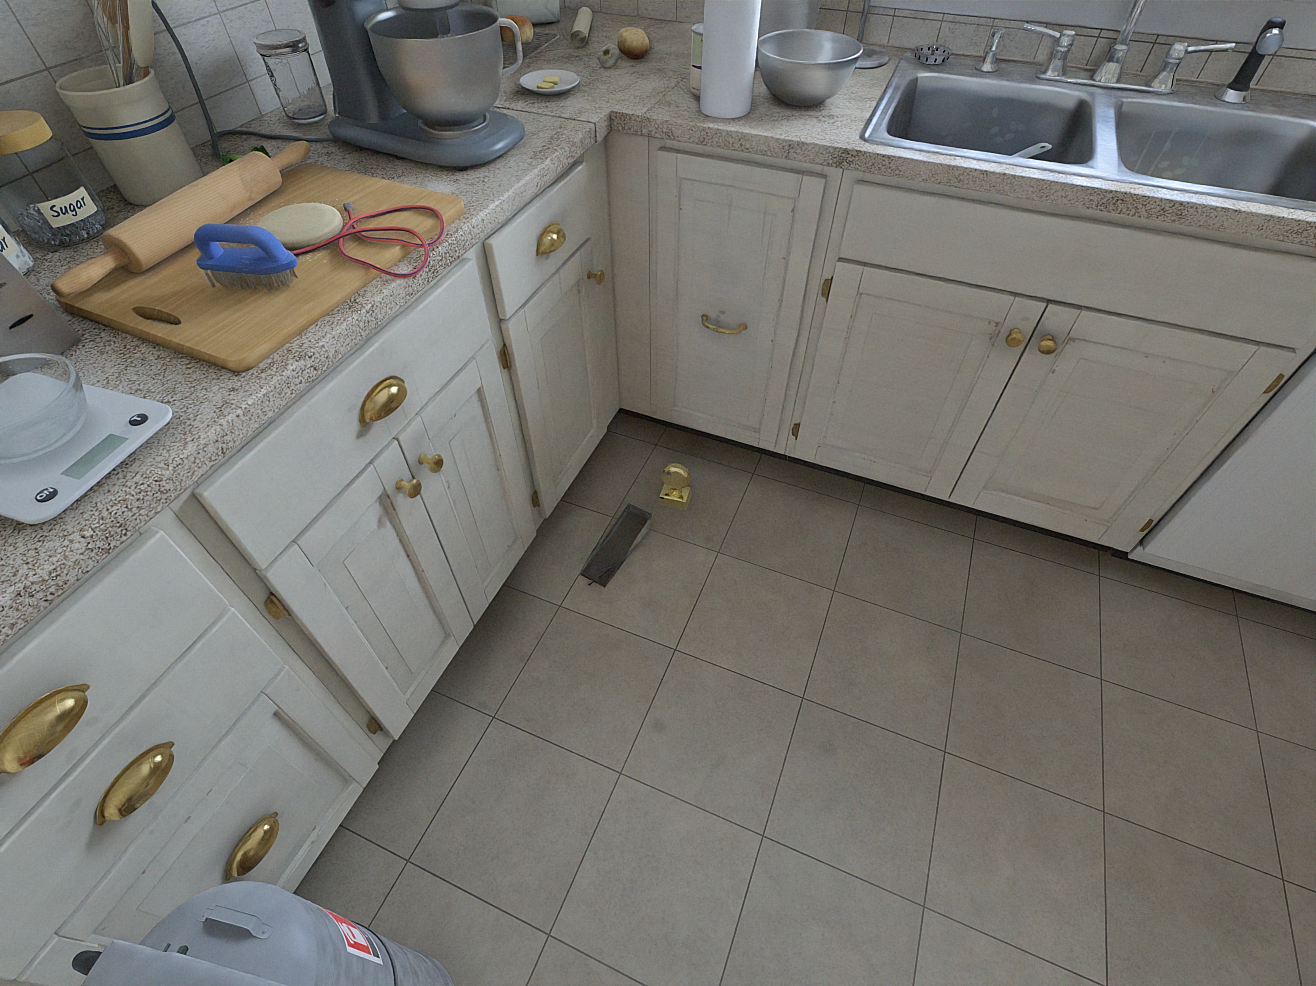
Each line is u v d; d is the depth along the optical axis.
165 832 0.825
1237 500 1.372
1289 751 1.388
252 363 0.775
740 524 1.791
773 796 1.333
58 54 0.985
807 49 1.357
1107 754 1.385
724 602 1.630
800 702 1.462
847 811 1.314
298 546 0.892
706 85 1.253
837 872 1.244
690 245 1.465
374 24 1.072
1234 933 1.179
